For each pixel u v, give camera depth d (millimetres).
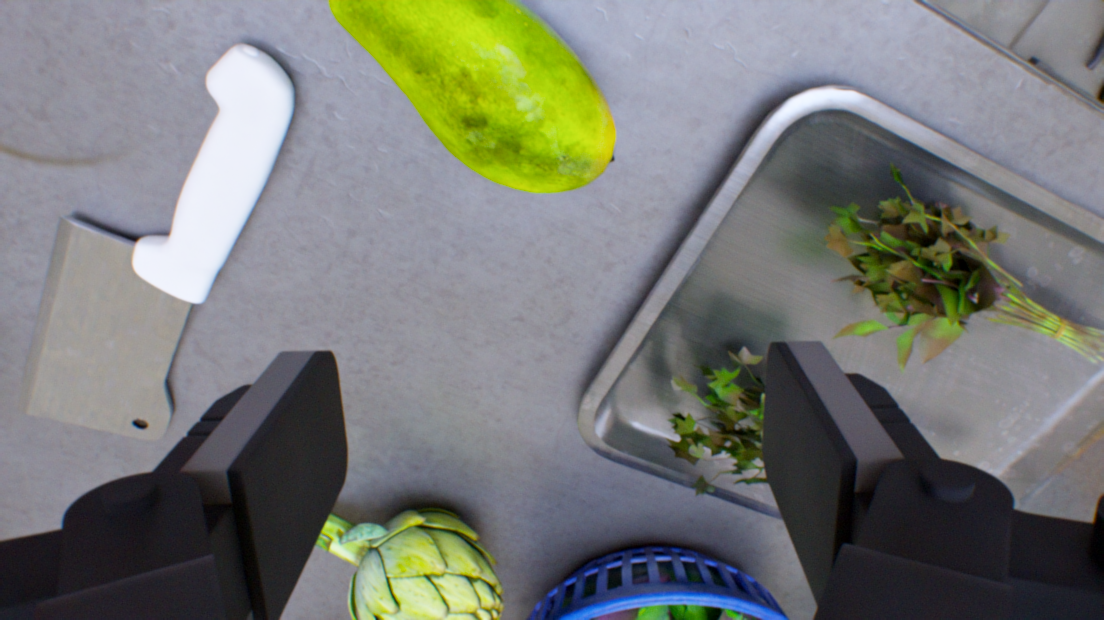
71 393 518
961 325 467
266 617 98
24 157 442
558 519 610
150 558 76
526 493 594
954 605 60
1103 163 470
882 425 107
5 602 78
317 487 117
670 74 432
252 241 475
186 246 451
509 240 482
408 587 528
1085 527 86
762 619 589
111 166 447
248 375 527
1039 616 79
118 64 418
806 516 107
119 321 488
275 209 465
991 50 432
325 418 122
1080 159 468
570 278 497
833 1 415
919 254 428
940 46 430
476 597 543
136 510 82
